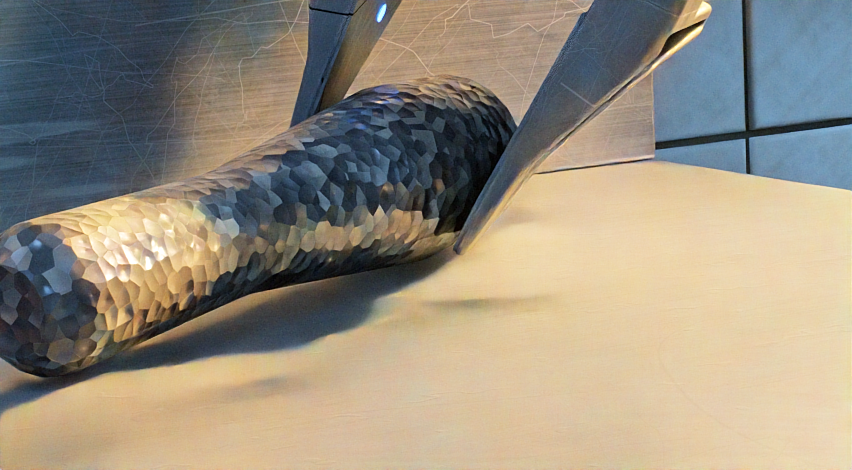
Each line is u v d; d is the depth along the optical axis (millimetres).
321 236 518
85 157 651
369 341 486
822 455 378
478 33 712
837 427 395
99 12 648
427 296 534
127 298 457
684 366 448
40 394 452
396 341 485
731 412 409
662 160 786
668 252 576
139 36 655
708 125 794
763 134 811
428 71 705
